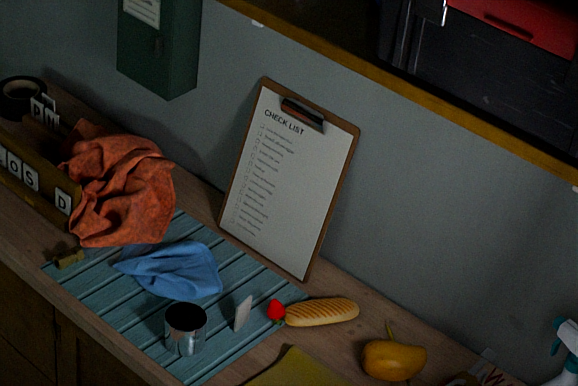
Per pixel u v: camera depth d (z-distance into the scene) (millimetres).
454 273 1743
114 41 2239
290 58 1872
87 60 2335
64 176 1988
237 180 1986
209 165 2139
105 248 1958
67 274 1890
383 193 1809
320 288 1888
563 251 1559
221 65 2014
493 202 1635
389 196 1800
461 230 1703
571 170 1227
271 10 1535
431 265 1776
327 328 1798
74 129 2192
